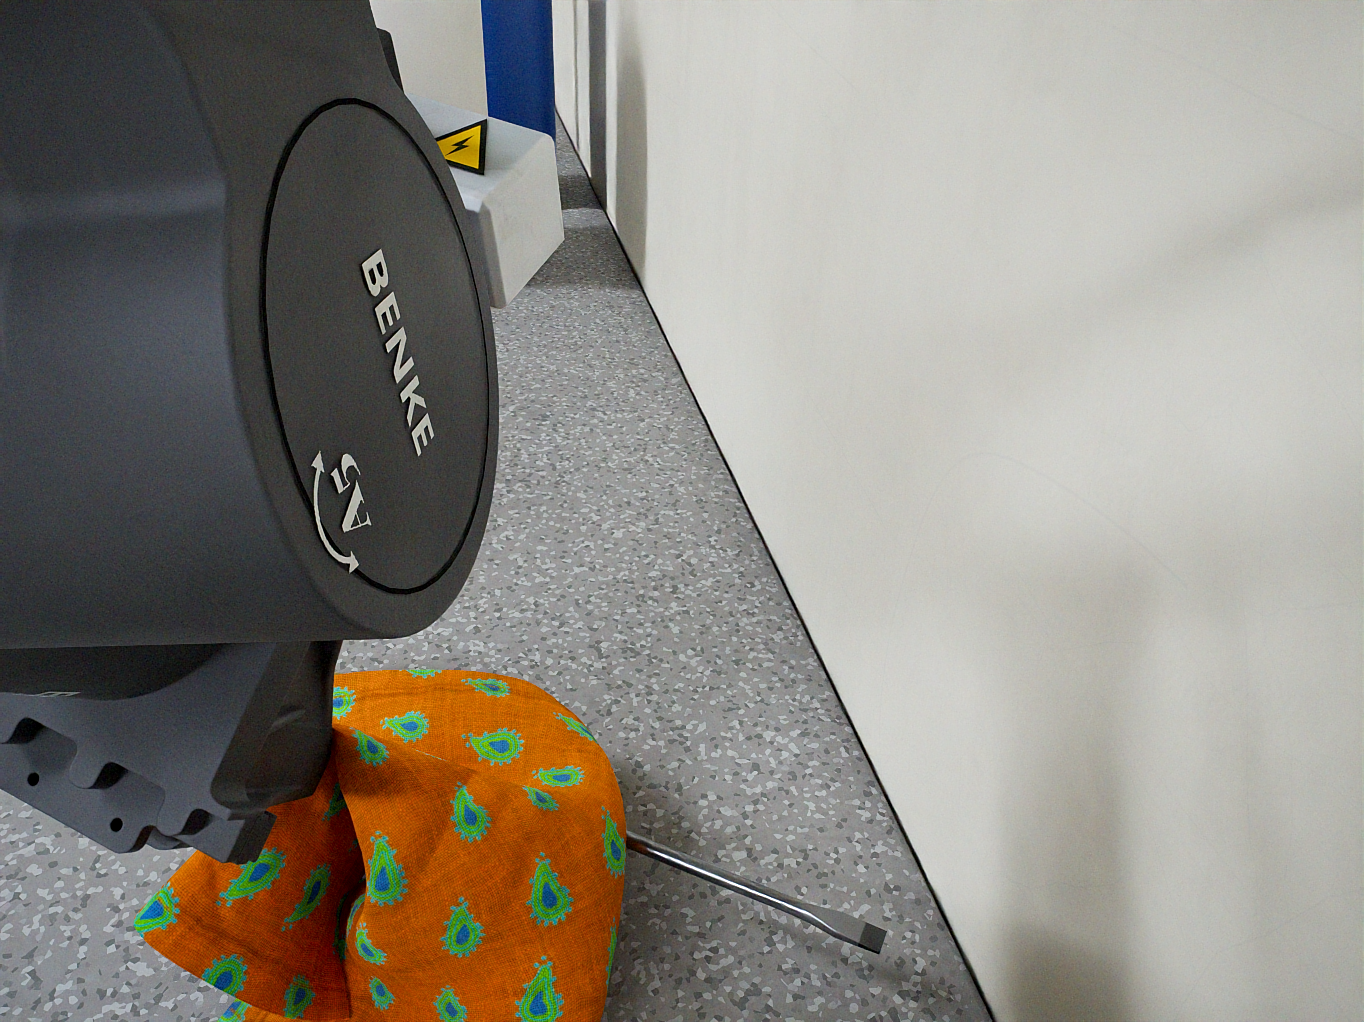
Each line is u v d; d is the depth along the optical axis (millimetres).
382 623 107
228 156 86
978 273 290
